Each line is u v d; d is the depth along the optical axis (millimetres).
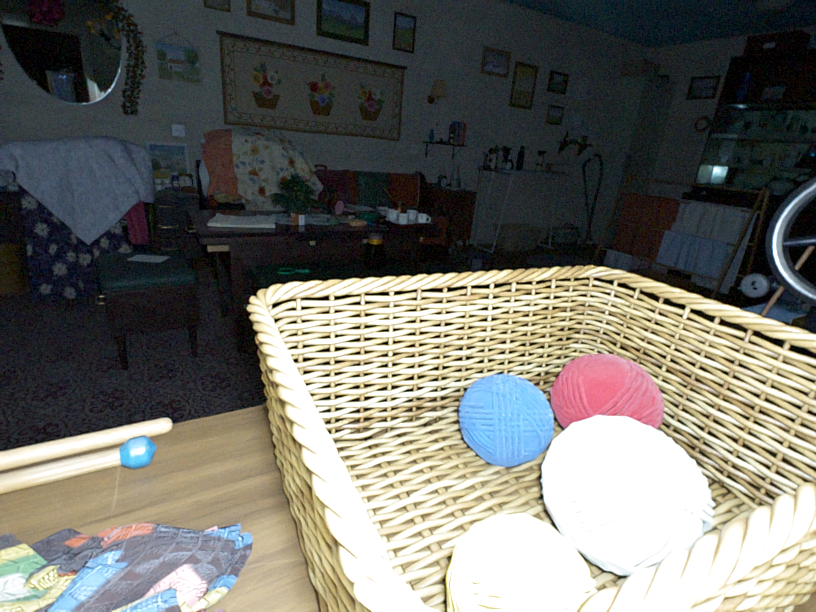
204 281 3044
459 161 4587
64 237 2322
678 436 346
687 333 342
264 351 200
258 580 229
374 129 3999
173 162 3275
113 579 187
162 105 3161
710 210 3204
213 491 282
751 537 118
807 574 197
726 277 3283
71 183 2212
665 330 359
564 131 5179
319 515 150
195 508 268
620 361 333
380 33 3752
